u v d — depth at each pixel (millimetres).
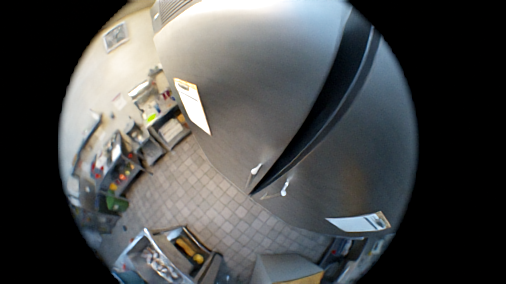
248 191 1094
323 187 233
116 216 851
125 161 1340
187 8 90
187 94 417
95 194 576
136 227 999
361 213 137
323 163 190
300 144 383
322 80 99
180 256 546
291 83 137
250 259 953
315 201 308
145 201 1340
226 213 1373
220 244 1099
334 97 181
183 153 1913
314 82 110
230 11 81
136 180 1537
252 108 240
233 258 968
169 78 449
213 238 1149
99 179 613
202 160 1840
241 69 177
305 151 248
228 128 394
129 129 1086
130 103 1130
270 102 194
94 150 685
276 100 181
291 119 186
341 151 139
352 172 134
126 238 752
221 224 1278
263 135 282
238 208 1416
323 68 86
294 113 173
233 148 500
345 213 204
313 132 264
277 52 112
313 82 111
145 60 911
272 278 412
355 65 73
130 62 709
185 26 139
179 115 1916
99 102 554
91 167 580
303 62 100
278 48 106
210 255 849
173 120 1921
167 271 382
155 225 1132
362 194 124
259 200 1071
